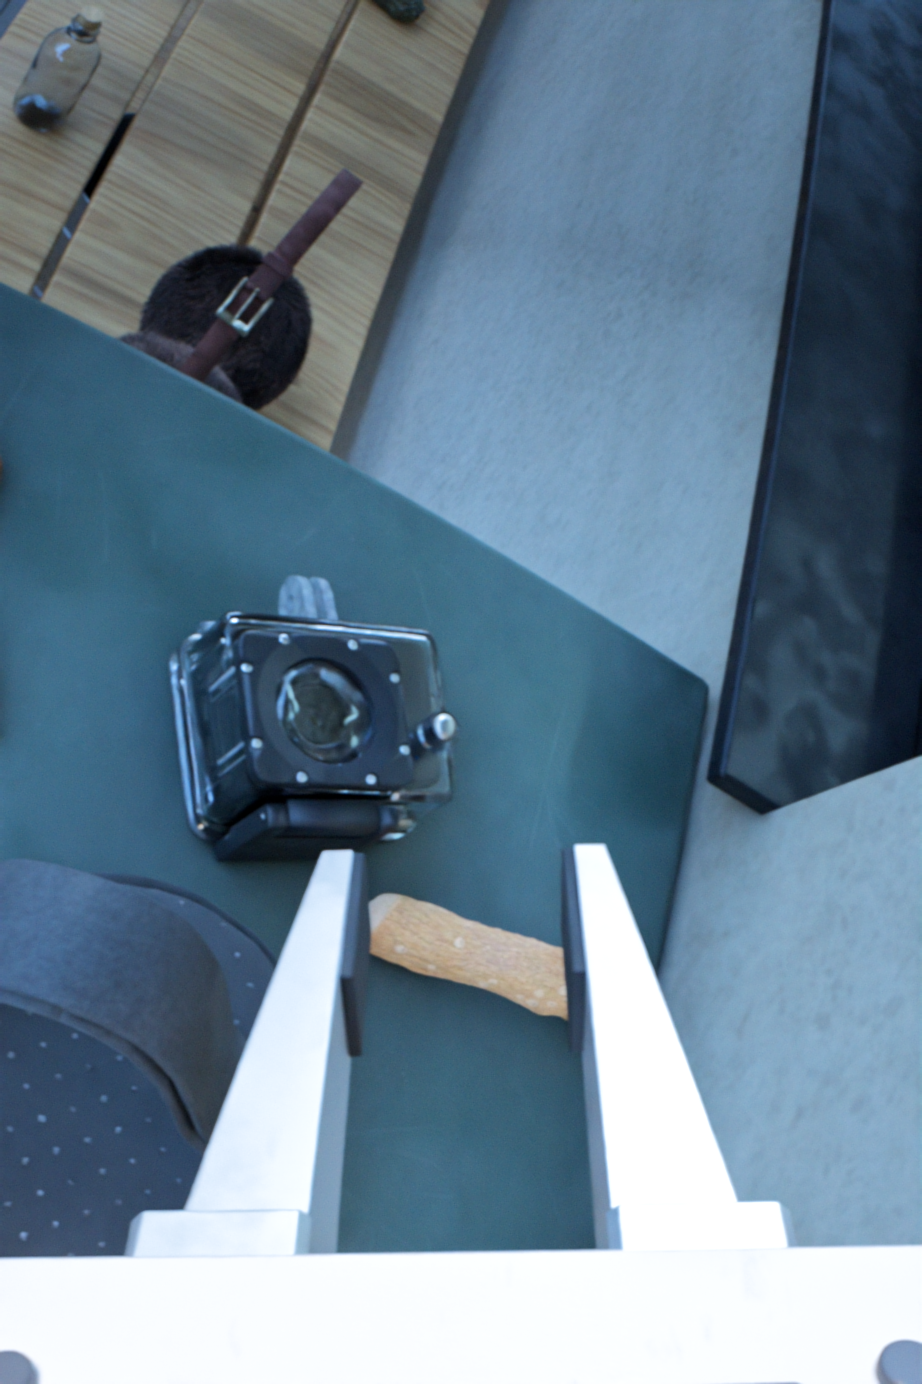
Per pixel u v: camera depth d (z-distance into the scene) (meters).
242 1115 0.181
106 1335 0.138
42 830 0.360
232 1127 0.180
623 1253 0.142
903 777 0.400
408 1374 0.133
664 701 0.474
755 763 0.441
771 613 0.450
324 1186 0.185
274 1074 0.187
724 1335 0.134
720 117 0.627
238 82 0.868
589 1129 0.205
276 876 0.395
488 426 0.754
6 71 0.777
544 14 0.954
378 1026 0.410
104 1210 0.314
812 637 0.460
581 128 0.790
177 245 0.841
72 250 0.802
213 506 0.388
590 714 0.456
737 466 0.522
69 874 0.242
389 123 0.934
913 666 0.488
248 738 0.344
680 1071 0.183
